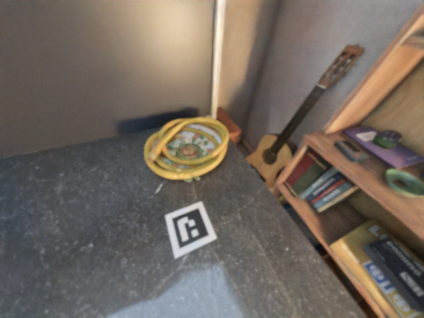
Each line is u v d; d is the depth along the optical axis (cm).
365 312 68.7
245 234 32.0
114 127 49.7
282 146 91.8
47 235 30.2
